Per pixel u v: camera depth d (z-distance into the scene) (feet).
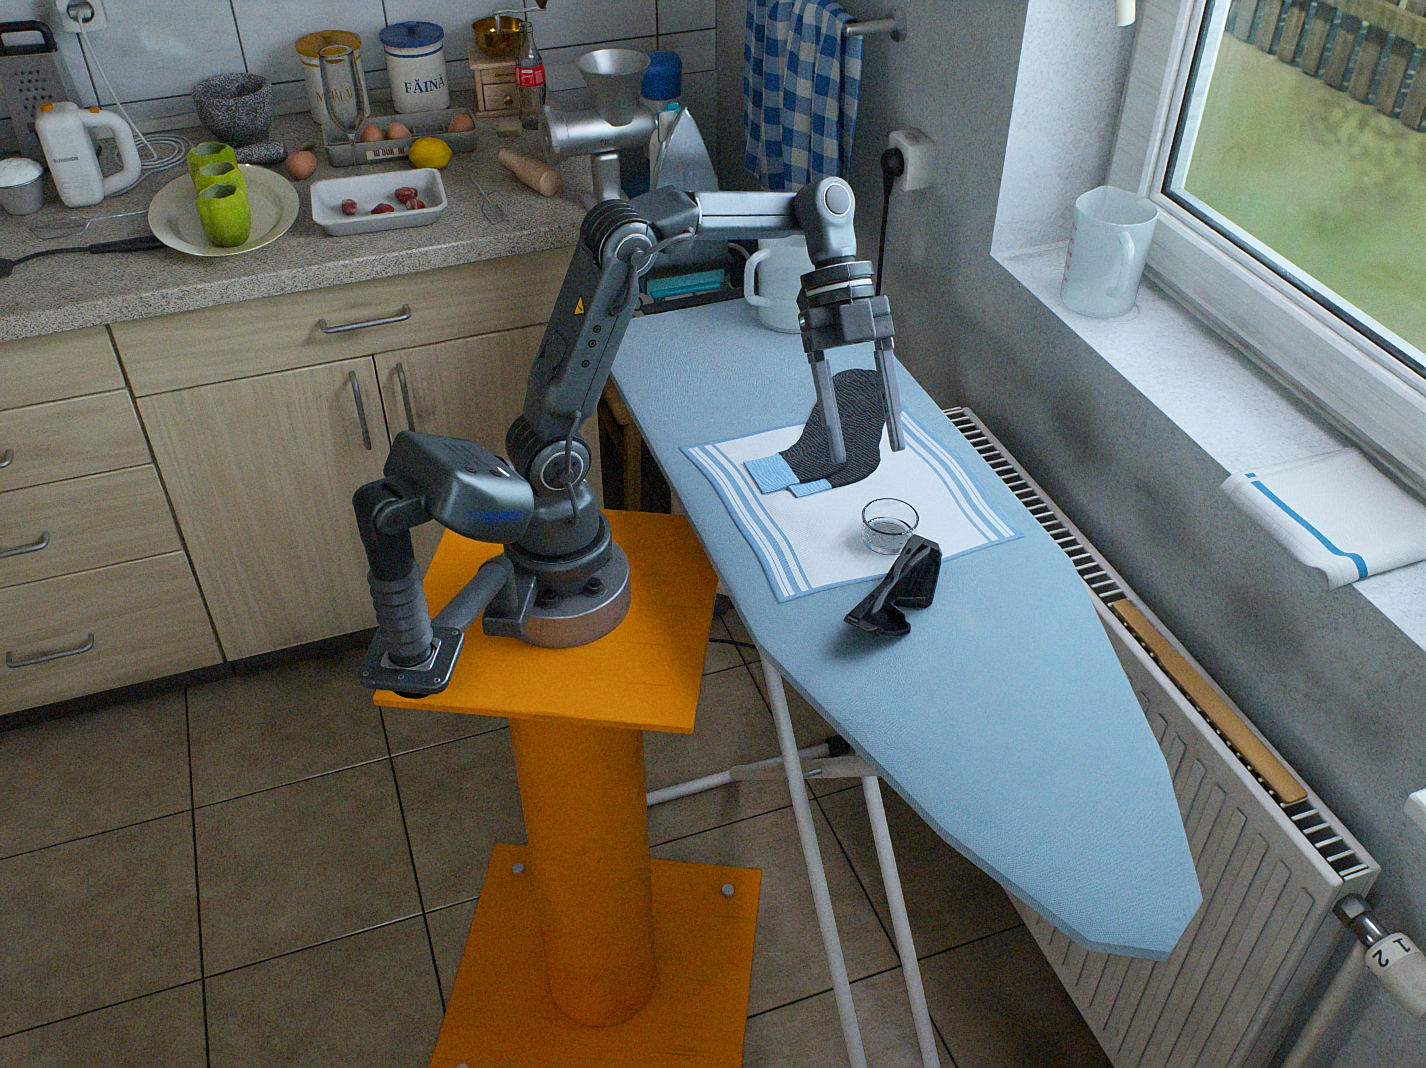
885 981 6.263
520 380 6.968
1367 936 3.807
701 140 5.377
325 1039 6.036
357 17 7.272
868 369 5.199
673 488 4.681
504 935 6.412
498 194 6.608
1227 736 4.237
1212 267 4.825
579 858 5.171
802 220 3.966
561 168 6.848
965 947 6.405
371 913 6.562
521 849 6.809
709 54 8.127
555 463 4.040
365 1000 6.190
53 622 6.896
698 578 4.688
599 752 4.782
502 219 6.283
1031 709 3.803
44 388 6.078
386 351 6.609
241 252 5.952
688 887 6.626
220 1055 5.974
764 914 6.554
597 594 4.395
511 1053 5.935
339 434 6.788
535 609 4.348
